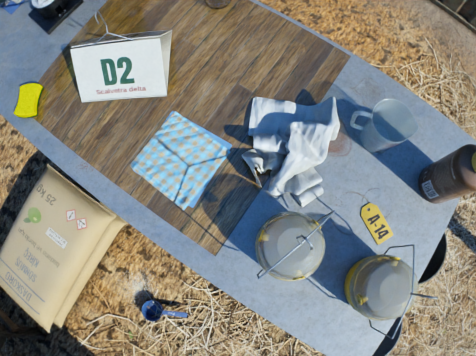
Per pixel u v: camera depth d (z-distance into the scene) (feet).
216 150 2.646
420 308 4.954
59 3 2.783
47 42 2.870
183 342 4.882
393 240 2.530
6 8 2.976
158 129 2.686
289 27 2.861
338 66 2.790
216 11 2.894
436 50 5.827
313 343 2.391
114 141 2.669
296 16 5.916
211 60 2.798
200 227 2.546
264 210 2.574
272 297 2.457
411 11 5.993
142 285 5.077
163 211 2.568
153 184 2.598
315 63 2.794
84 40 2.855
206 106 2.720
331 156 2.650
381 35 5.861
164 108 2.719
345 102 2.734
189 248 2.522
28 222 4.427
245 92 2.742
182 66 2.788
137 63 2.549
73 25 2.899
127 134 2.680
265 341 4.890
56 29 2.896
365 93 2.750
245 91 2.744
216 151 2.645
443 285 5.007
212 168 2.620
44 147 2.669
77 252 4.389
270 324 4.935
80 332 4.897
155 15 2.893
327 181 2.614
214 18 2.879
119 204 2.581
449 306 4.962
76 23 2.902
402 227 2.548
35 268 4.299
